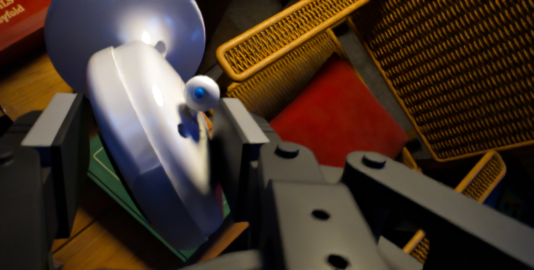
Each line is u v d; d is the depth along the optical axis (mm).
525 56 773
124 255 466
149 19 161
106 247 459
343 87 916
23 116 89
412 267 79
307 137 846
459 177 1256
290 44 717
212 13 1080
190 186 91
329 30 1051
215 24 1163
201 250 503
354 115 912
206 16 1106
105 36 156
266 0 1432
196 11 176
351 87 925
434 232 64
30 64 454
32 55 456
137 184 86
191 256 497
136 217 450
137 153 85
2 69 442
